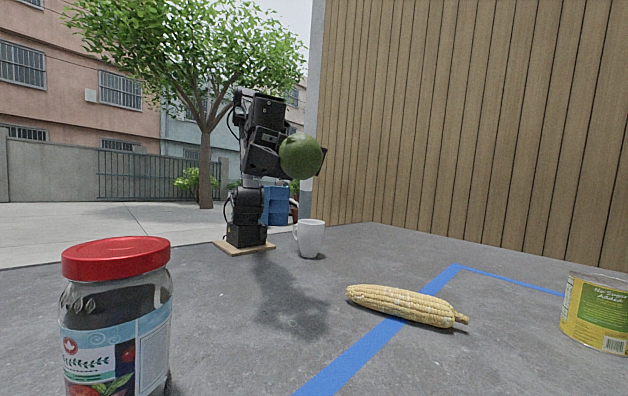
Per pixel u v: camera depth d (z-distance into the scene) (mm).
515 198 1326
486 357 304
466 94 1492
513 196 1332
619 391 265
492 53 1392
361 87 2075
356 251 748
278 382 243
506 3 1342
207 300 390
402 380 257
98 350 161
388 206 1901
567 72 1173
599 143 1103
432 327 362
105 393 166
